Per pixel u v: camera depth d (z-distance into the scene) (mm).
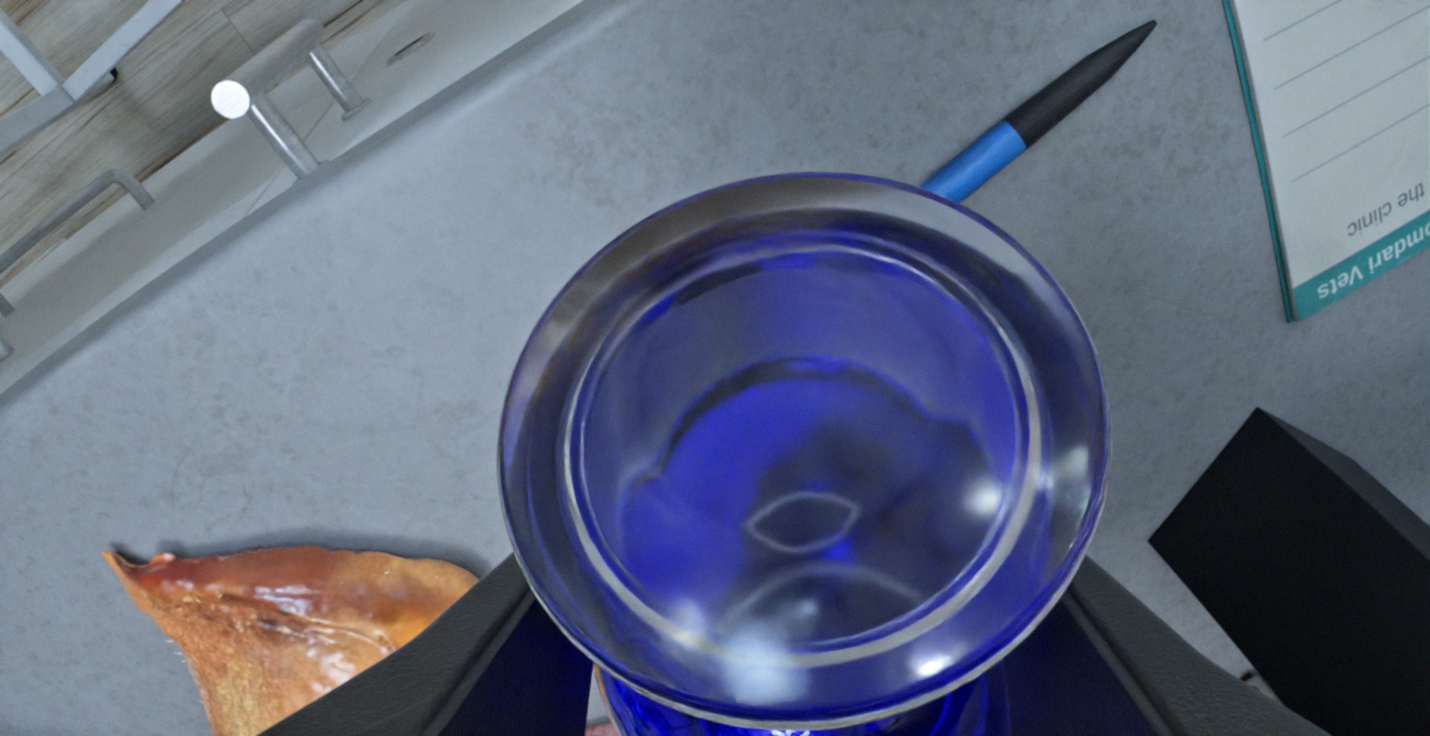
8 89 994
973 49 240
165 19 896
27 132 802
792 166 247
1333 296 291
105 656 288
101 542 268
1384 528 256
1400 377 318
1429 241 287
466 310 252
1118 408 303
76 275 566
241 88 296
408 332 252
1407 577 245
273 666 268
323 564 269
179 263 258
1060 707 70
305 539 278
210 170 595
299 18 1020
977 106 247
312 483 270
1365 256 285
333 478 270
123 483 260
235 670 270
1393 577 248
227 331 244
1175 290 285
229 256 236
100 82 962
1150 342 293
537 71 226
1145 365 297
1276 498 293
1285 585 280
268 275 239
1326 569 269
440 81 349
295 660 267
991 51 241
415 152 230
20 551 265
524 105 229
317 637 266
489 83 227
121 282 403
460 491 279
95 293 428
